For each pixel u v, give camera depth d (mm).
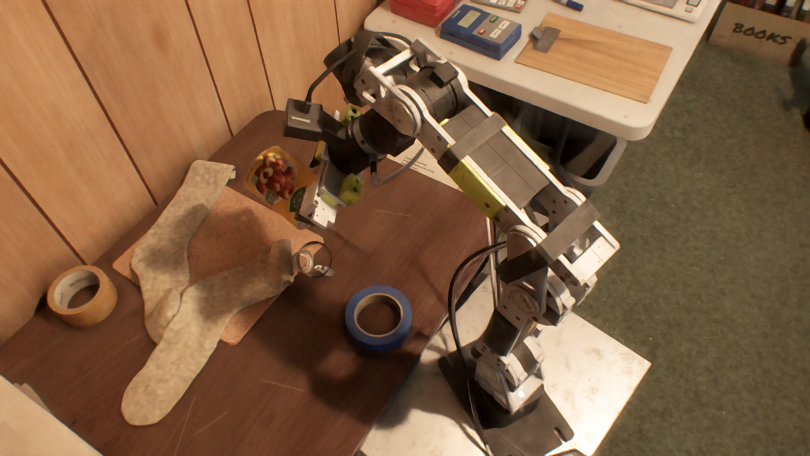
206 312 1009
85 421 913
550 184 596
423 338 983
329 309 1020
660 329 1788
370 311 1016
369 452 908
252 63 1267
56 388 946
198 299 1024
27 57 848
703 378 1693
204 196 1166
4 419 897
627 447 1583
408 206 1153
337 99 1630
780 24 2408
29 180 933
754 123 2306
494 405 871
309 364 960
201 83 1163
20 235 962
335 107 1640
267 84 1341
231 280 1046
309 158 1237
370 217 1139
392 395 927
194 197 1163
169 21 1034
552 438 904
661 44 1432
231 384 943
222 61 1187
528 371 814
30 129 898
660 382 1689
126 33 970
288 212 811
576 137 1996
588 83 1353
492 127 601
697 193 2102
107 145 1033
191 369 952
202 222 1136
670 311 1824
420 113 593
